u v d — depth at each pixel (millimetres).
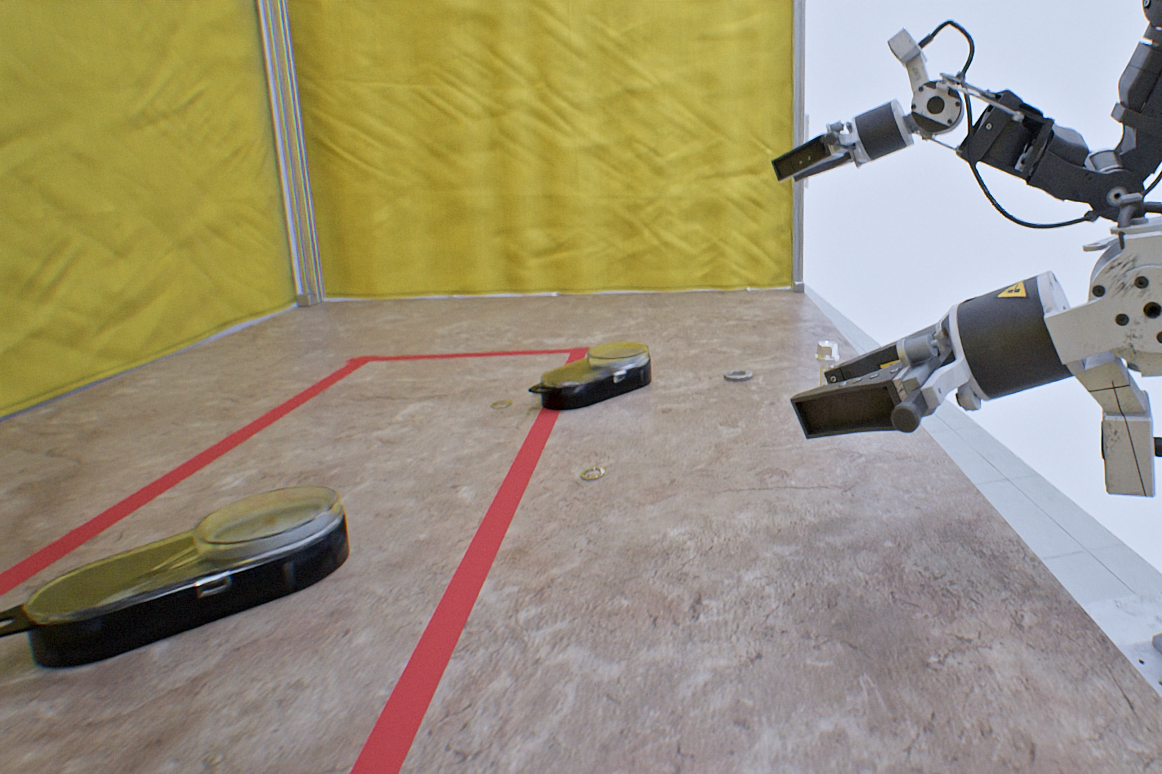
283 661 300
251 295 880
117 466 476
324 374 678
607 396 625
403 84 986
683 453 519
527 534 404
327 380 661
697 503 445
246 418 565
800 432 563
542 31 1012
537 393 581
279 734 263
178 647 307
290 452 504
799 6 1080
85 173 635
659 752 259
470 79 1004
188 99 779
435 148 1010
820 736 268
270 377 666
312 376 672
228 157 841
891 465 507
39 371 588
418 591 350
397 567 369
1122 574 1612
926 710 282
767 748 262
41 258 592
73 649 292
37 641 290
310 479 464
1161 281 291
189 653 303
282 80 924
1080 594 1533
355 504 433
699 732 268
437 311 952
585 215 1076
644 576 366
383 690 285
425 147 1009
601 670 299
